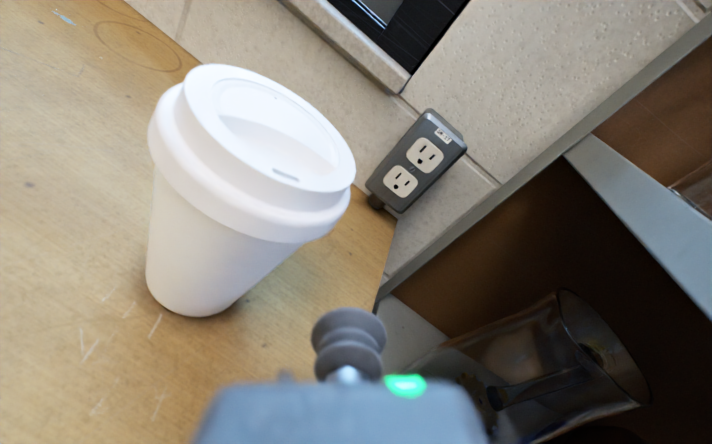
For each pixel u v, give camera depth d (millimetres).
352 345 90
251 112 133
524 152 351
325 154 148
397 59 347
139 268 195
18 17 264
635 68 292
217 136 108
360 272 316
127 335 170
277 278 251
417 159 338
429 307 485
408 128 369
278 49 361
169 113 119
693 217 166
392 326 445
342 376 84
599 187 237
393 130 375
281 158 138
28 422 131
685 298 378
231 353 195
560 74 308
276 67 372
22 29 259
